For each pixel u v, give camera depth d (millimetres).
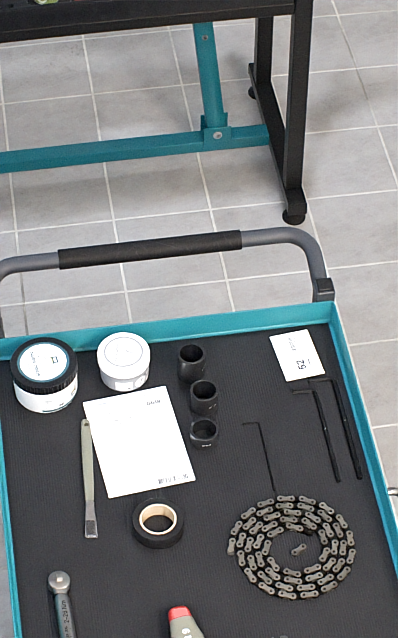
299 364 1990
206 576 1786
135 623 1746
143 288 3215
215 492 1864
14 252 3284
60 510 1848
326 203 3375
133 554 1807
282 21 3795
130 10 2893
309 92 3618
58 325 3150
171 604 1762
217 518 1839
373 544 1813
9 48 3733
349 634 1734
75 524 1834
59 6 2863
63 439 1917
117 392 1965
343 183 3416
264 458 1896
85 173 3441
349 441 1905
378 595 1767
